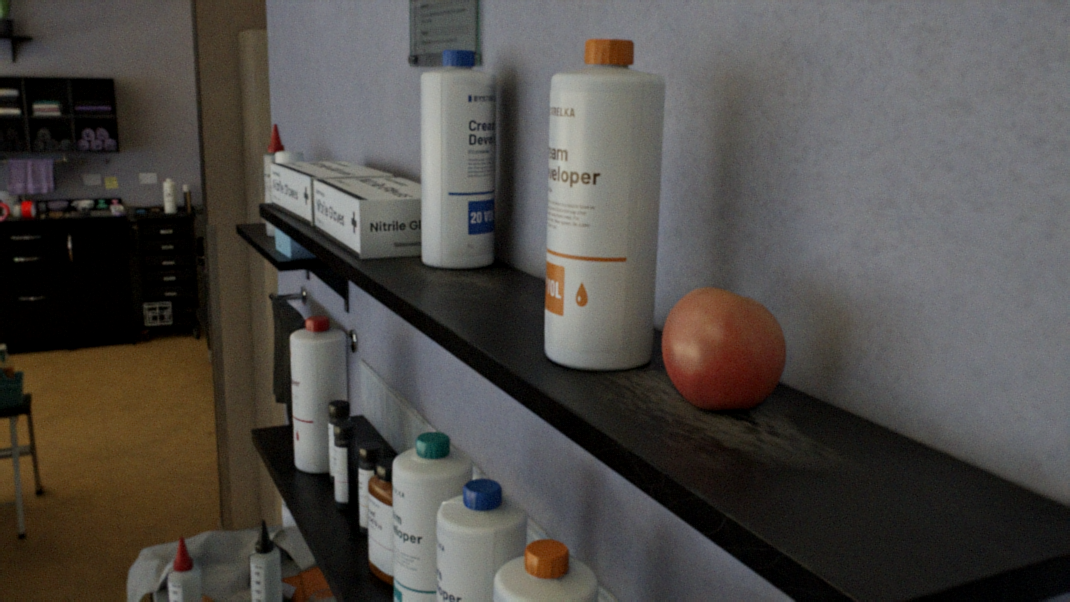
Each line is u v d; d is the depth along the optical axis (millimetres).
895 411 597
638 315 697
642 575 892
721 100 728
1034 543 450
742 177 713
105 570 3650
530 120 1027
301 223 1369
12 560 3711
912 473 528
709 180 750
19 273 6234
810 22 636
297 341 1427
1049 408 501
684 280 792
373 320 1635
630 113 658
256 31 3134
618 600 938
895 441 575
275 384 2032
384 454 1548
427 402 1412
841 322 633
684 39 765
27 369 6069
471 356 771
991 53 515
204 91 3404
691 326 594
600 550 963
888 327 596
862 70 599
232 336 3630
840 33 613
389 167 1485
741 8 698
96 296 6464
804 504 487
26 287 6269
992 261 525
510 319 848
